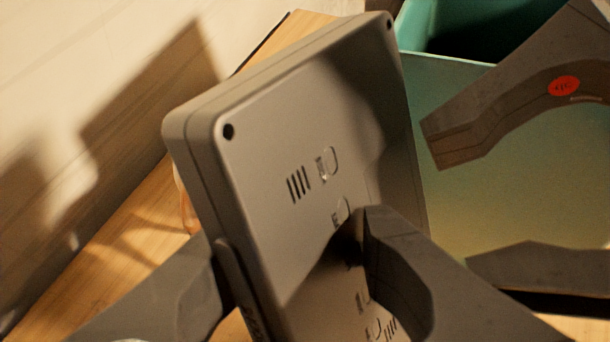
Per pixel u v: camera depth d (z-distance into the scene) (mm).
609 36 167
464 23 455
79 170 512
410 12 331
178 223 544
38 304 482
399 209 198
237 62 758
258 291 142
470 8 443
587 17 176
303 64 141
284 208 139
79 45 464
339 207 162
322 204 154
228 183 122
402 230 152
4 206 437
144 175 620
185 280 131
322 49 149
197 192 132
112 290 489
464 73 276
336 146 158
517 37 446
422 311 130
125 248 524
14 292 476
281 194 137
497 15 438
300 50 153
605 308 142
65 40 447
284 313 143
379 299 156
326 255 158
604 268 128
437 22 464
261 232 132
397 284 145
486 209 366
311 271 152
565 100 185
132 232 538
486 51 466
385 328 197
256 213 129
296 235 144
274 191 135
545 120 280
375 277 155
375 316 189
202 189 130
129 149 578
